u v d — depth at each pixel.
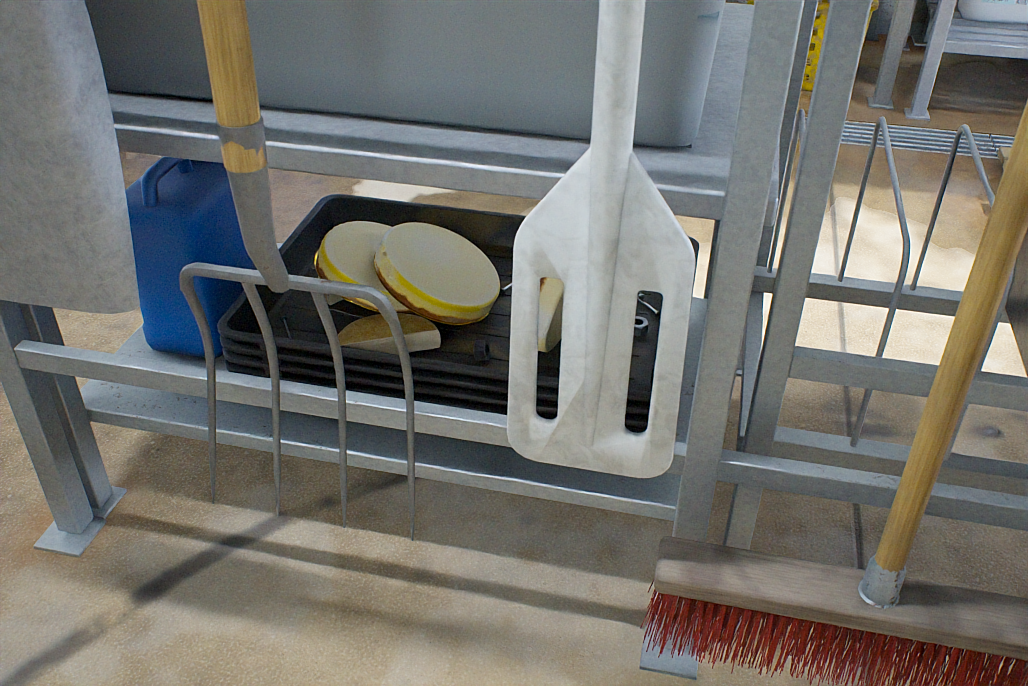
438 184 0.943
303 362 1.257
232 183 0.811
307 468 1.475
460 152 0.945
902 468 1.157
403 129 0.988
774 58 0.764
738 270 0.880
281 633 1.231
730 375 0.948
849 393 1.633
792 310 0.963
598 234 0.776
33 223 0.891
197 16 0.975
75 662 1.194
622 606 1.270
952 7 2.402
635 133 0.948
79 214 0.879
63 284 0.937
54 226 0.888
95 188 0.873
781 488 1.019
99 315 1.799
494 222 1.509
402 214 1.537
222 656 1.203
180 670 1.186
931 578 1.312
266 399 1.117
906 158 2.373
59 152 0.838
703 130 0.992
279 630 1.235
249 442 1.295
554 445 0.924
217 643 1.218
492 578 1.306
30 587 1.287
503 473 1.234
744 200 0.839
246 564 1.322
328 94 0.998
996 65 2.898
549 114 0.956
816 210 0.897
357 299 1.314
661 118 0.931
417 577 1.306
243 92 0.763
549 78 0.931
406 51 0.947
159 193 1.307
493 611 1.262
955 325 0.769
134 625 1.239
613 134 0.723
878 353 1.087
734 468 1.018
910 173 2.307
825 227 2.092
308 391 1.103
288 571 1.313
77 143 0.842
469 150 0.949
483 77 0.946
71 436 1.312
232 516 1.393
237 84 0.758
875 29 3.052
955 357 0.776
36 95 0.801
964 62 2.916
